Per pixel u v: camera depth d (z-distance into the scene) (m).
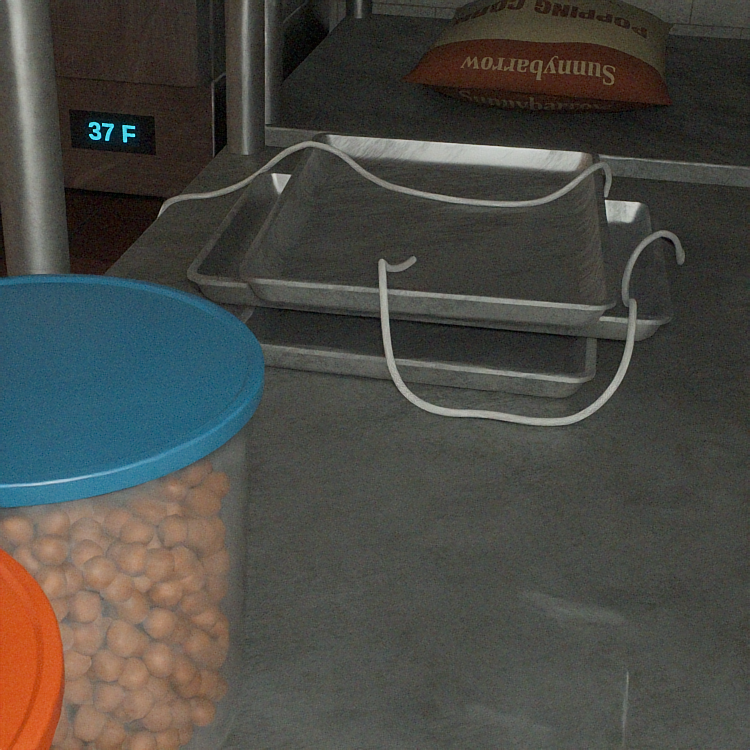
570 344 0.933
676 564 0.702
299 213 1.005
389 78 1.620
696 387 0.891
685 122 1.487
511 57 1.450
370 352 0.865
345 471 0.776
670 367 0.918
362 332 0.942
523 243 0.975
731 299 1.031
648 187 1.274
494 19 1.506
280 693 0.599
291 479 0.766
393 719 0.586
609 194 1.251
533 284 0.905
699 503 0.758
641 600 0.672
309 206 1.027
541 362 0.908
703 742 0.580
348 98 1.529
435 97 1.547
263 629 0.640
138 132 1.460
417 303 0.846
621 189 1.265
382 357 0.860
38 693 0.343
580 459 0.799
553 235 0.992
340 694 0.599
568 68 1.432
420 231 0.990
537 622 0.653
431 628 0.645
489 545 0.712
